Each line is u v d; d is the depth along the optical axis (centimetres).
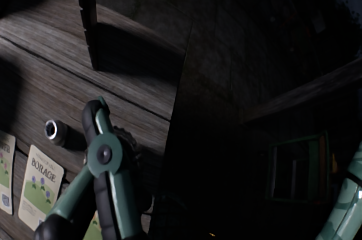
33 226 11.6
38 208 12.8
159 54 26.8
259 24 223.7
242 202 130.2
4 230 8.2
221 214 116.9
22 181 12.3
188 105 120.2
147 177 22.1
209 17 155.3
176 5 135.8
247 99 158.2
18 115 13.4
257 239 133.8
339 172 79.4
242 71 163.5
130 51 24.3
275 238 151.9
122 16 24.6
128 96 22.9
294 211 189.9
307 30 202.2
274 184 119.5
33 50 15.8
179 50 29.0
